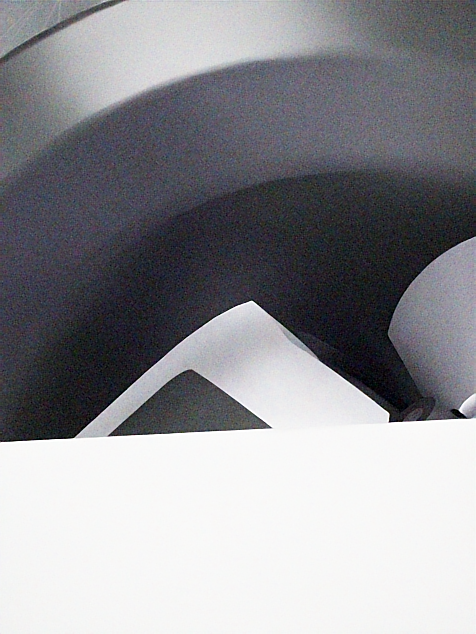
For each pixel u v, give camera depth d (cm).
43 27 27.3
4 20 27.2
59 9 27.2
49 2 27.1
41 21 27.2
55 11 27.2
